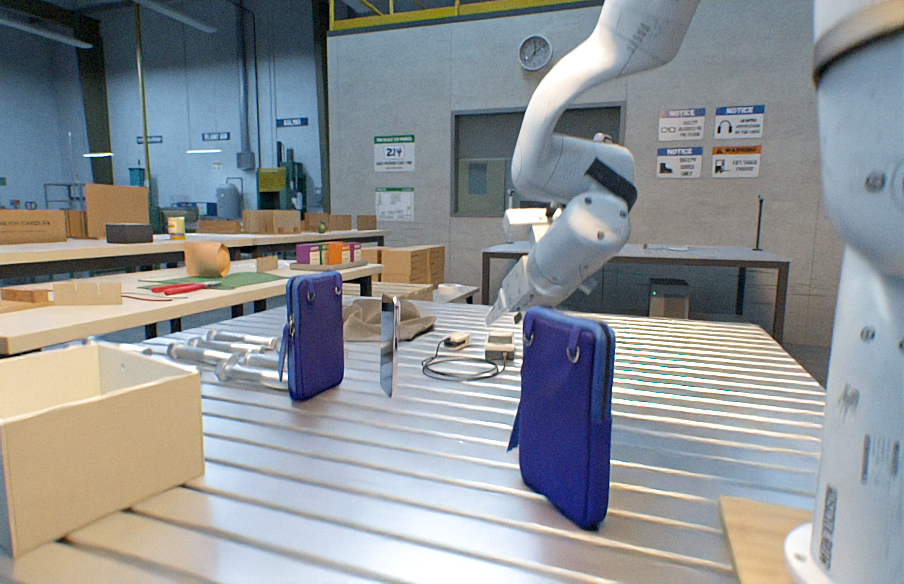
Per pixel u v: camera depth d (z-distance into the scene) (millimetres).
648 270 4577
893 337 310
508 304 735
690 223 4423
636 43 486
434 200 5151
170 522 460
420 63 5029
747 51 4138
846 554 337
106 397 451
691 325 1285
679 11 471
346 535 436
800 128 4084
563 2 4576
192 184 16614
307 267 2081
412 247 3580
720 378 867
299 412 710
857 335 328
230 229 3007
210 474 535
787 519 437
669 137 4393
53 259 1703
